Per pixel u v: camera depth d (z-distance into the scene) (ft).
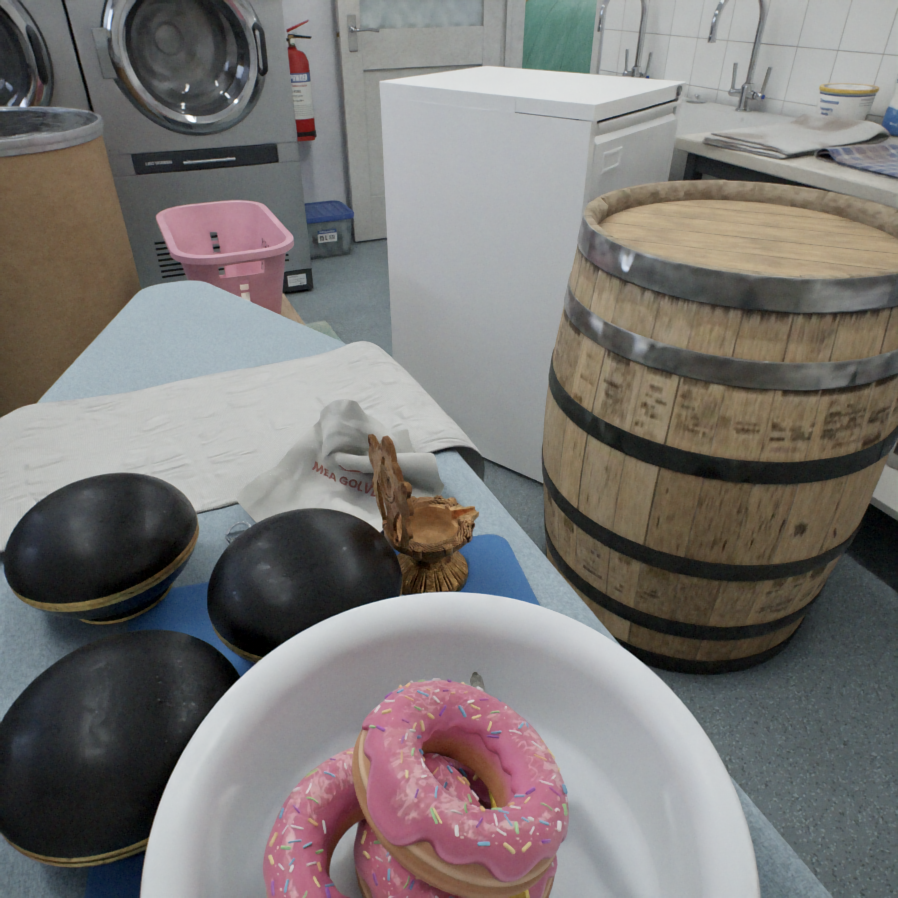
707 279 3.538
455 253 6.260
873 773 4.385
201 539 1.813
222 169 9.646
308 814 0.991
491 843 0.860
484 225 5.936
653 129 5.760
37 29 8.156
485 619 1.259
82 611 1.437
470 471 2.071
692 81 8.646
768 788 4.298
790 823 4.125
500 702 1.098
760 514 4.031
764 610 4.562
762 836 1.192
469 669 1.311
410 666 1.300
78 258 6.410
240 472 2.043
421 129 5.920
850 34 6.797
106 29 8.297
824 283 3.408
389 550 1.468
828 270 3.792
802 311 3.472
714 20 7.150
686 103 8.347
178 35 10.327
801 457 3.848
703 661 4.874
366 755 0.938
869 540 6.175
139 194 9.382
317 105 12.098
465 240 6.129
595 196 5.403
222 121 9.222
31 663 1.489
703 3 8.249
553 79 6.083
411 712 0.993
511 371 6.442
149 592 1.492
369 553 1.410
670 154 6.205
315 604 1.304
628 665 1.156
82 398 2.417
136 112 8.917
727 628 4.630
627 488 4.262
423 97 5.777
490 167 5.659
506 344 6.342
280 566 1.345
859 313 3.508
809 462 3.862
